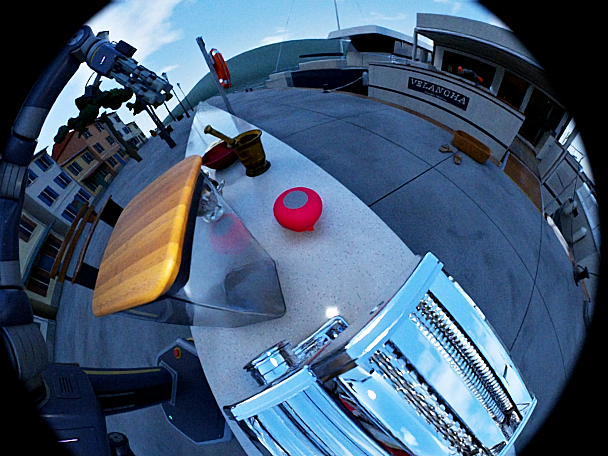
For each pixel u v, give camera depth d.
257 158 0.351
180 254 0.056
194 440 0.260
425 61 1.945
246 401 0.072
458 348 0.051
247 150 0.320
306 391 0.083
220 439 0.273
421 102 1.977
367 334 0.059
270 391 0.074
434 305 0.066
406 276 0.072
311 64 4.052
